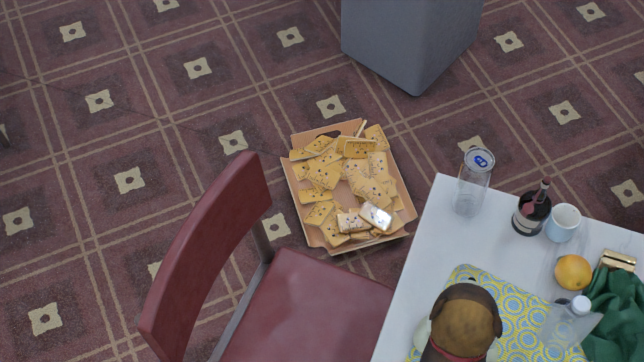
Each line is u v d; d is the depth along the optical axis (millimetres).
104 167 2429
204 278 1454
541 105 2559
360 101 2569
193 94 2586
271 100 2572
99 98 2577
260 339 1630
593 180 2400
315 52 2686
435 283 1389
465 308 1135
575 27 2747
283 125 2516
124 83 2612
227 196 1428
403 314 1358
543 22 2761
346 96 2580
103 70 2643
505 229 1449
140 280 2219
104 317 2159
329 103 2565
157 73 2635
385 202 2293
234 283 2213
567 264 1341
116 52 2686
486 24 2756
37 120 2528
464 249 1426
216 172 2418
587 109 2550
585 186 2388
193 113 2543
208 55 2679
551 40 2714
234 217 1486
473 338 1135
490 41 2712
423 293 1379
